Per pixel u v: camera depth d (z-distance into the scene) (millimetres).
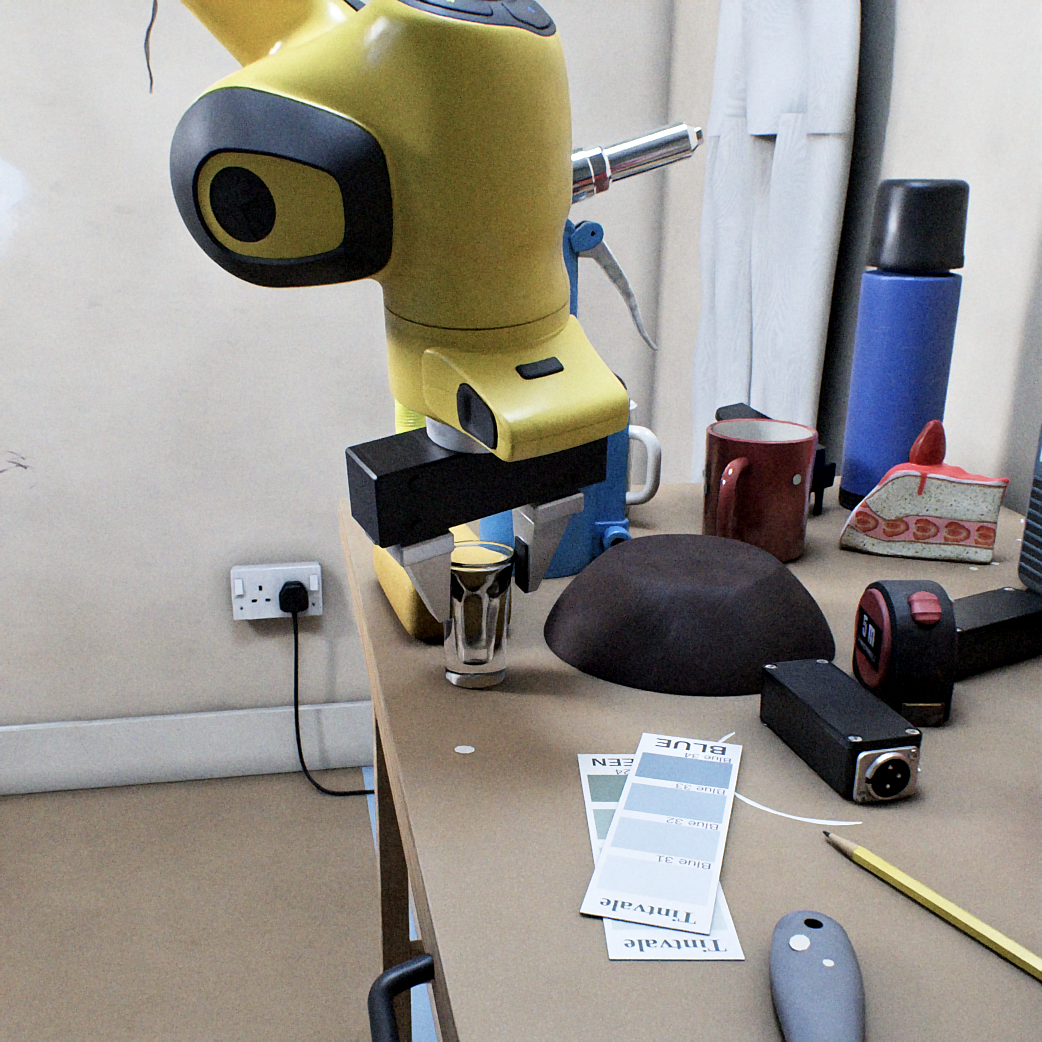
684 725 621
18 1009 1534
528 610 778
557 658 703
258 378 1903
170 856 1871
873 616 635
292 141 488
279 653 2067
